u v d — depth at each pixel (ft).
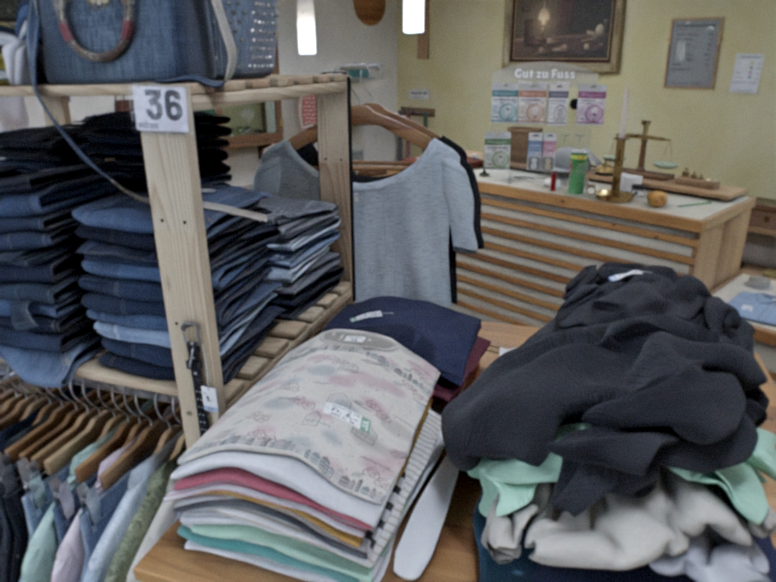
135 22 2.397
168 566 2.345
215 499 2.274
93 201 3.179
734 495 1.920
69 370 3.095
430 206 4.733
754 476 2.213
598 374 2.325
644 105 12.366
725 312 3.209
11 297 2.943
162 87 2.289
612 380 2.316
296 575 2.280
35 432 3.563
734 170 11.422
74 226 3.208
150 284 2.811
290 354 3.059
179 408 3.828
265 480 2.186
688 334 2.447
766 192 11.108
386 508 2.354
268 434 2.229
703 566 1.870
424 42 16.039
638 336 2.473
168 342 2.903
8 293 2.943
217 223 2.912
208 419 2.820
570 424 2.330
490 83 14.979
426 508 2.583
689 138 11.882
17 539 3.263
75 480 3.238
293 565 2.278
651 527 1.852
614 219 7.832
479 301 9.905
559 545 1.919
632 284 3.331
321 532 2.168
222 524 2.345
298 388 2.524
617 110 12.812
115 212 2.745
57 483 3.156
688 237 7.190
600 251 8.094
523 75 8.705
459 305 10.204
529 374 2.329
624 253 7.848
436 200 4.710
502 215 9.133
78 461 3.375
